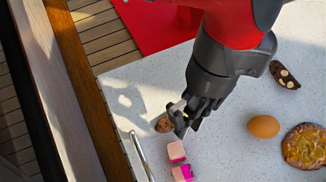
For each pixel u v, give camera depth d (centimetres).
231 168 89.1
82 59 197.9
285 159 88.5
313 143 88.8
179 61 97.0
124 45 199.3
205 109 80.5
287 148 88.9
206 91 71.7
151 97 94.6
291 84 92.8
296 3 100.5
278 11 61.9
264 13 60.4
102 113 189.5
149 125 92.7
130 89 95.4
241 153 90.0
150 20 201.4
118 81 96.1
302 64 95.7
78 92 193.0
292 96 93.4
